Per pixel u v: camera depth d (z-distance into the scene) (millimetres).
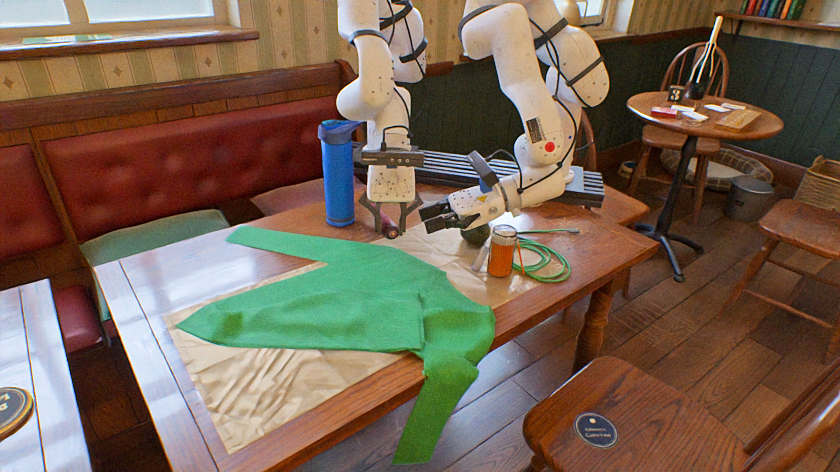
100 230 1536
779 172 3338
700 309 2168
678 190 2354
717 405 1717
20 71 1342
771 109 3284
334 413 741
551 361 1871
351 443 1543
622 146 3477
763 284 2345
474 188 1085
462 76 2310
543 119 972
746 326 2080
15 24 1402
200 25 1650
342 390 778
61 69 1394
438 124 2349
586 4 2591
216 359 825
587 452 1035
